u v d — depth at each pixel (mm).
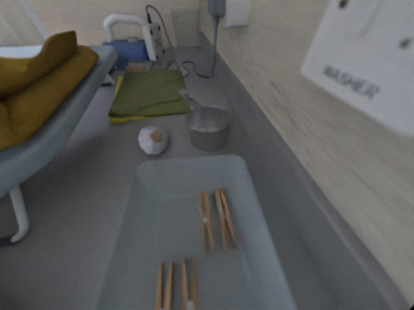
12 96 180
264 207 208
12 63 173
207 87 461
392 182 105
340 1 92
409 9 66
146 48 592
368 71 83
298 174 175
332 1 98
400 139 99
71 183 240
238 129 323
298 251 174
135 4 663
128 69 567
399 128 74
